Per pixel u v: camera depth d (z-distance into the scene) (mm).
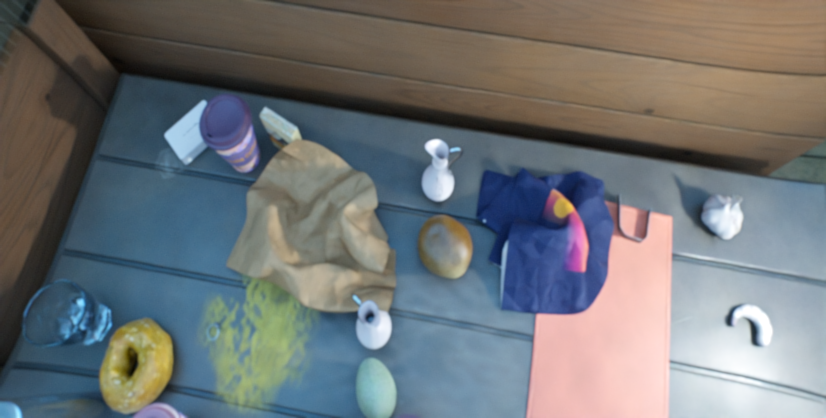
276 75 1029
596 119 969
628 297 799
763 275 812
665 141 992
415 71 935
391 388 716
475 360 773
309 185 862
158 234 841
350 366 772
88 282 817
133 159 884
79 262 827
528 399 753
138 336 751
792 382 762
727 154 994
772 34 724
